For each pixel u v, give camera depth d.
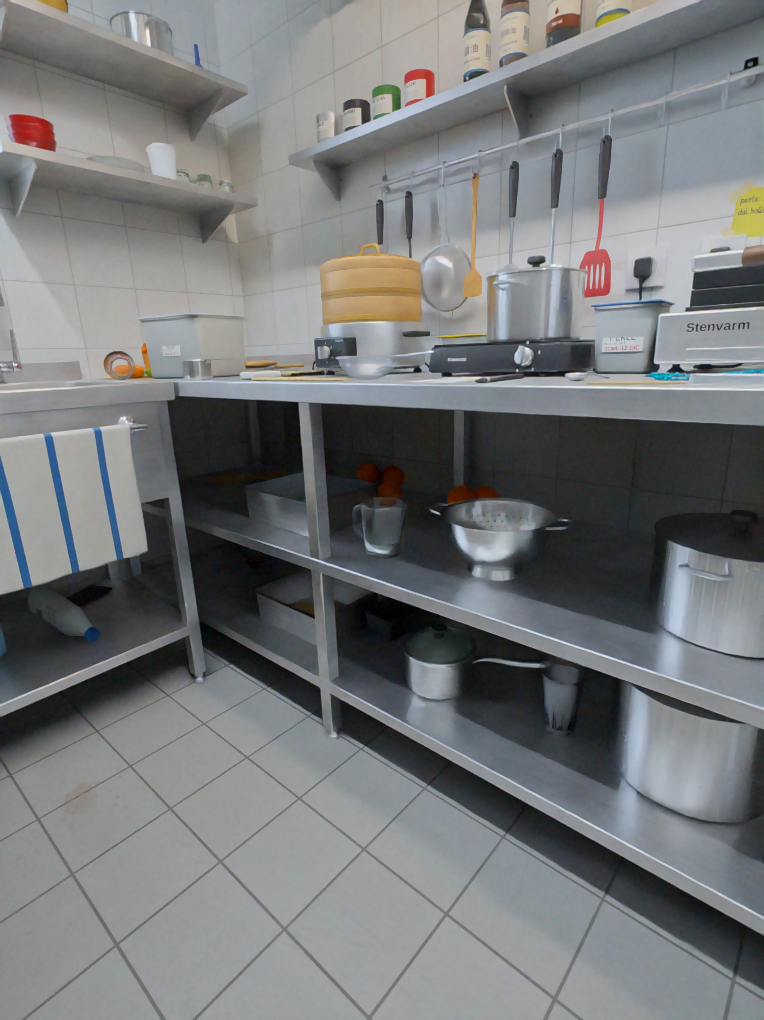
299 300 1.992
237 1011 0.804
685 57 1.087
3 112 1.536
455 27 1.378
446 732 1.118
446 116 1.373
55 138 1.639
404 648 1.258
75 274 1.738
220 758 1.316
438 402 0.860
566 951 0.870
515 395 0.768
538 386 0.743
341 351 1.301
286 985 0.835
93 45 1.504
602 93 1.197
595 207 1.260
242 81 1.925
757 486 1.176
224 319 1.548
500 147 1.330
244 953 0.882
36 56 1.548
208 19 1.924
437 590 1.044
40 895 0.990
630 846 0.851
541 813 1.130
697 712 0.848
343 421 1.987
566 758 1.037
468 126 1.416
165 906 0.963
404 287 1.305
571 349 0.976
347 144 1.534
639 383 0.700
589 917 0.921
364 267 1.266
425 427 1.742
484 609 0.961
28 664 1.388
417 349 1.368
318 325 1.957
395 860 1.036
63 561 1.195
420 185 1.550
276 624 1.571
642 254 1.211
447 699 1.225
